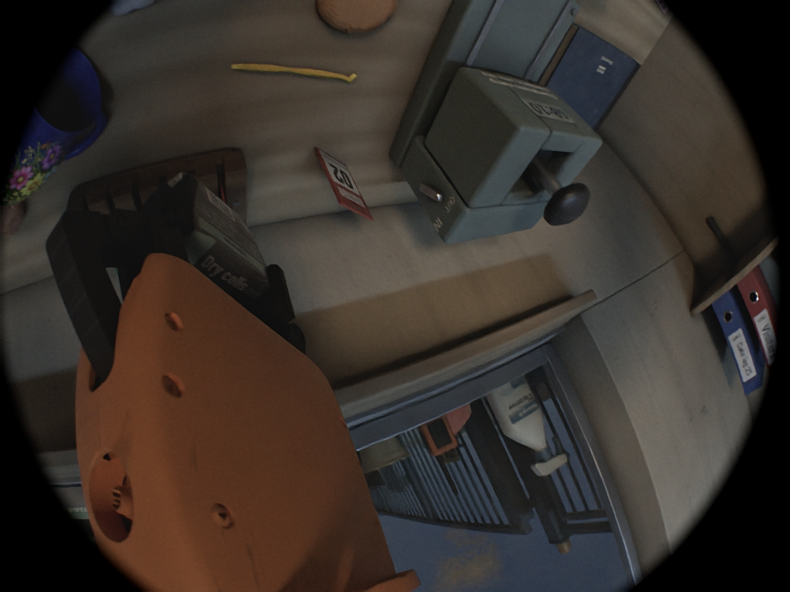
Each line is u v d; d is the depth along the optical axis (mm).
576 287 589
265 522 57
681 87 727
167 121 264
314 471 85
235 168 317
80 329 65
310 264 458
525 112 272
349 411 366
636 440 462
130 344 64
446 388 514
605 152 1030
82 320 65
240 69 254
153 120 254
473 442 2261
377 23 257
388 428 469
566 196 288
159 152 288
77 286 64
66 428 246
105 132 230
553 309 472
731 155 640
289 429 89
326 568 58
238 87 275
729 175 671
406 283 485
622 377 515
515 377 568
